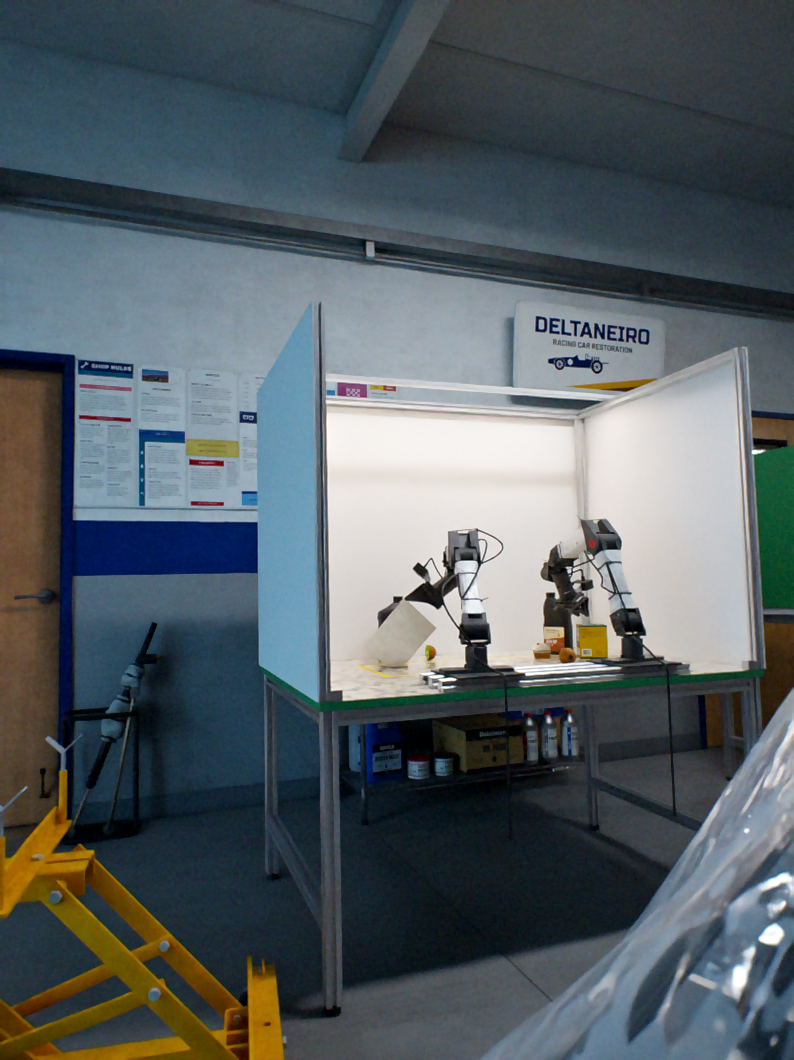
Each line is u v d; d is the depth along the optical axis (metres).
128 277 3.390
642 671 2.093
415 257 3.919
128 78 3.460
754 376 4.708
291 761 3.482
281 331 3.627
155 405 3.378
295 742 3.496
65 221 3.312
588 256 4.320
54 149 3.319
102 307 3.340
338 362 3.720
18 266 3.229
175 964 1.603
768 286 4.812
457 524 2.929
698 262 4.616
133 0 3.072
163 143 3.494
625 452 2.856
